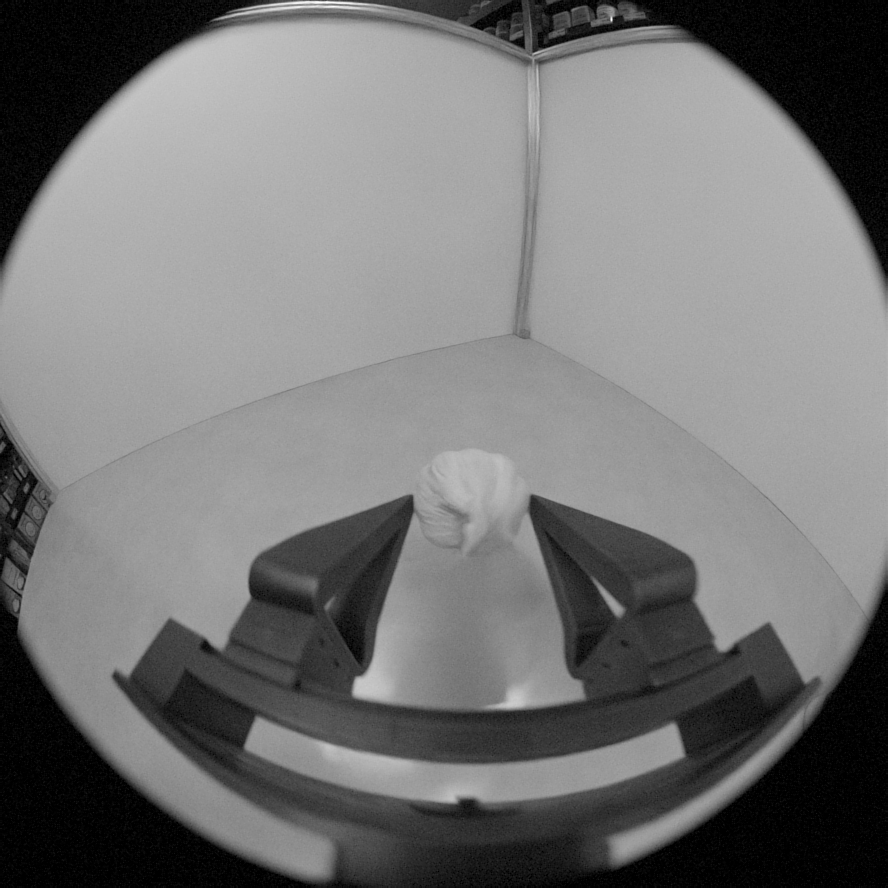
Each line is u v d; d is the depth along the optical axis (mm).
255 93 142
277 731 107
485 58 211
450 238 446
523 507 111
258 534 243
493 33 303
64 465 220
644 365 409
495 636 180
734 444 291
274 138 210
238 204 248
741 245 183
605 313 442
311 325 420
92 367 217
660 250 300
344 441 355
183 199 195
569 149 324
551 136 332
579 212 388
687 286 288
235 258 294
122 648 105
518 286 582
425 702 141
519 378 482
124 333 238
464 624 189
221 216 245
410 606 201
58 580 109
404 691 147
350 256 386
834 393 120
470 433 367
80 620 96
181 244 232
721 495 263
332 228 344
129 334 244
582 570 86
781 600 130
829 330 108
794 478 196
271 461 324
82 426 235
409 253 430
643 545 57
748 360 240
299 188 280
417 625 188
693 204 214
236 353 373
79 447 240
